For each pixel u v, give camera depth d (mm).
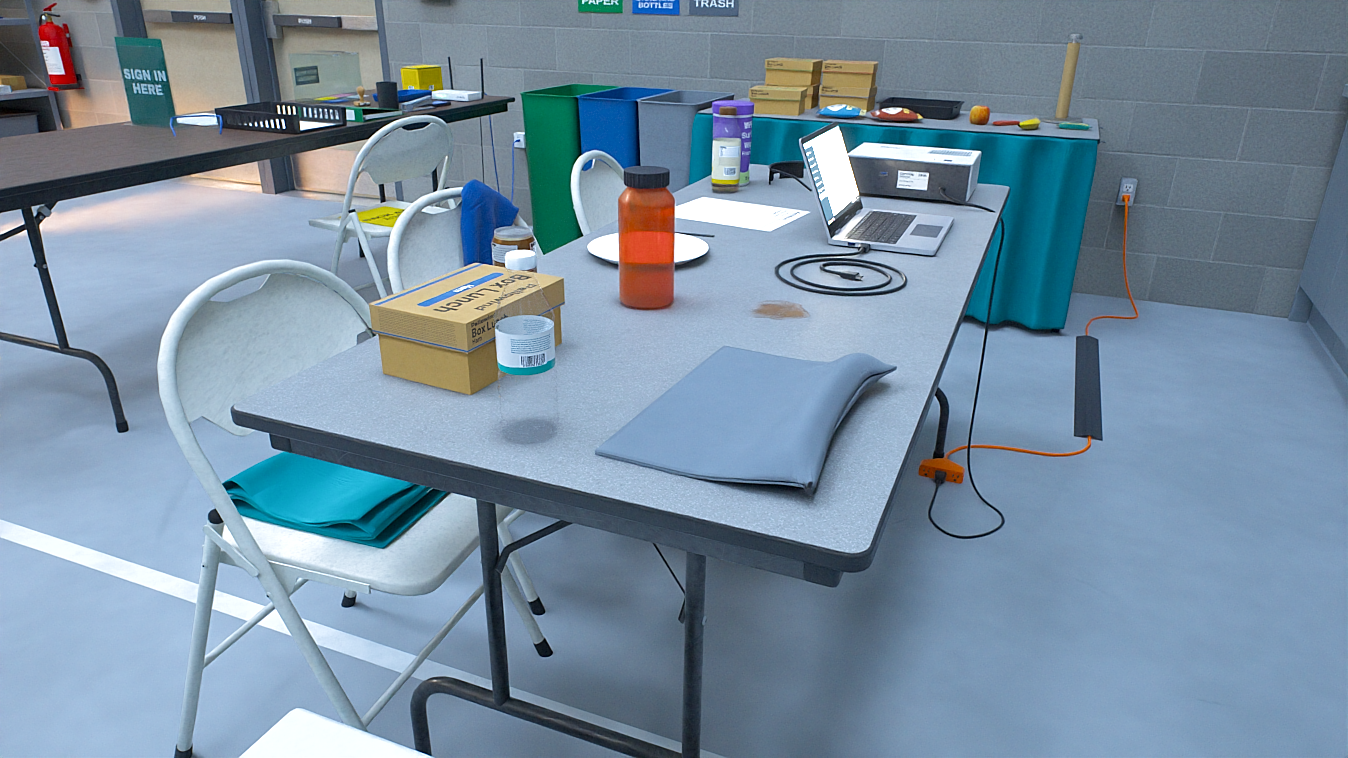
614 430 1015
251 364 1374
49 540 2091
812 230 1878
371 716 1356
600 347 1248
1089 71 3634
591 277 1549
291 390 1101
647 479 914
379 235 2984
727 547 884
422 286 1179
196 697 1435
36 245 2440
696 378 1139
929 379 1162
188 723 1459
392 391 1103
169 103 3027
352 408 1057
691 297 1457
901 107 3596
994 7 3681
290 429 1019
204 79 5619
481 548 1213
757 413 1041
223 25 5409
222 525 1259
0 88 5674
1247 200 3588
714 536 845
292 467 1442
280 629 1815
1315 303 3347
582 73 4474
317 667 1297
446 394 1097
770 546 825
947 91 3864
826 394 977
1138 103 3610
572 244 1746
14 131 5812
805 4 3956
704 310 1399
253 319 1393
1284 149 3479
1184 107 3555
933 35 3805
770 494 891
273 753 1015
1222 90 3486
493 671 1294
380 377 1141
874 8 3855
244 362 1364
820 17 3952
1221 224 3653
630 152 3945
